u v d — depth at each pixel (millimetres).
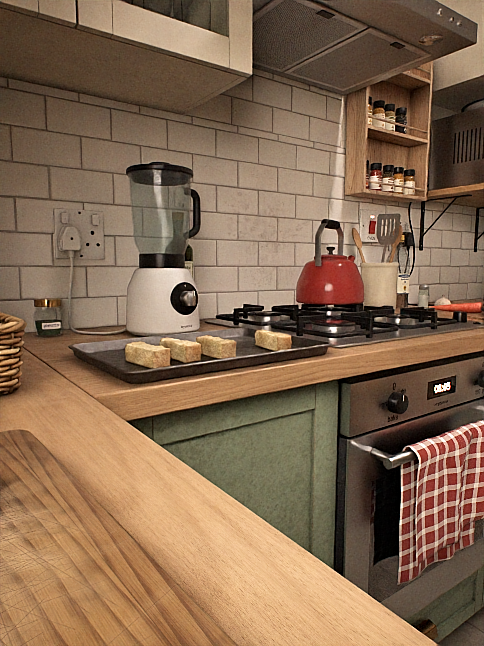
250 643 194
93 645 168
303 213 1546
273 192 1468
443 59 1708
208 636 173
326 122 1564
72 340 983
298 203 1529
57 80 1033
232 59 974
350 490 892
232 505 306
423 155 1766
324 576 236
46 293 1109
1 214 1038
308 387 834
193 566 244
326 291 1286
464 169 1745
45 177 1083
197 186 1311
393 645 193
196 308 1064
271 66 1339
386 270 1585
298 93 1483
